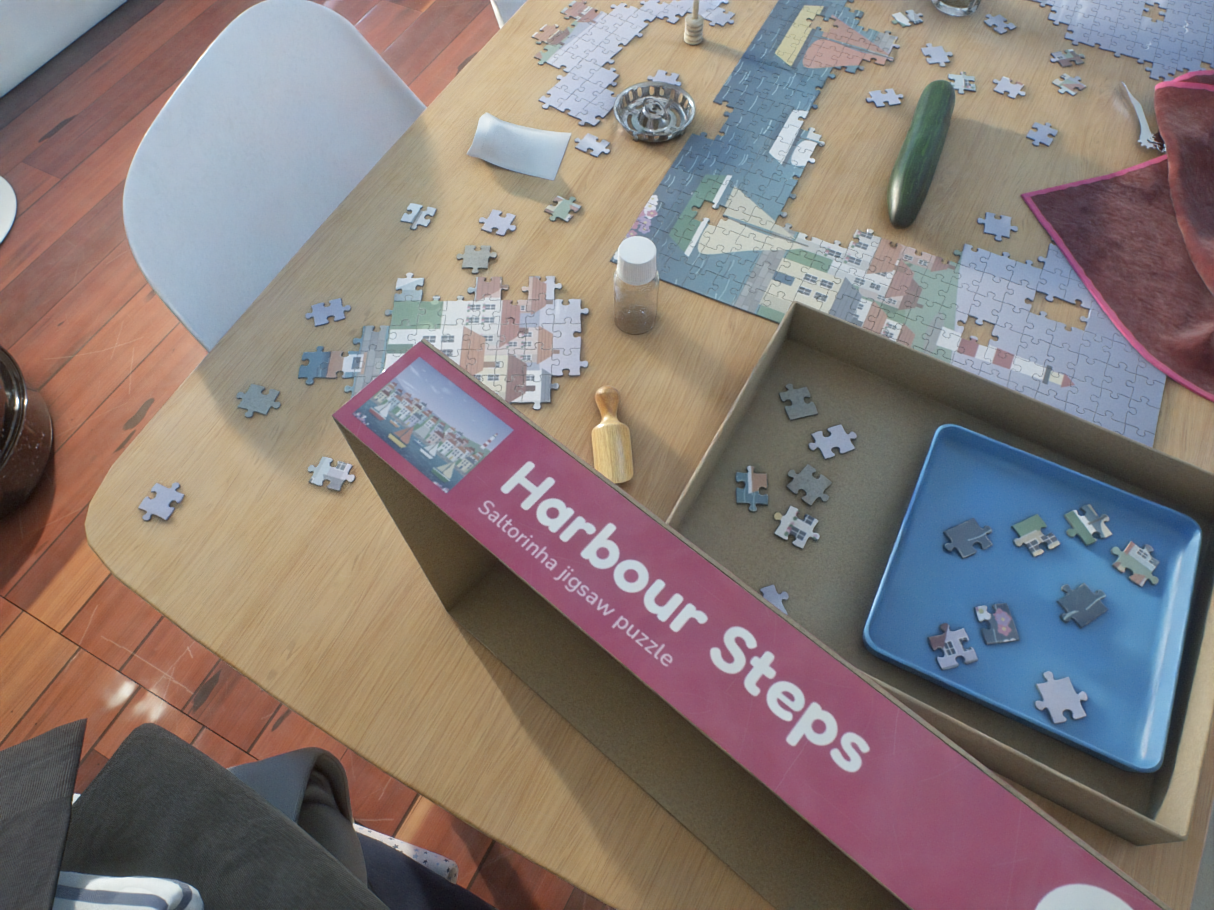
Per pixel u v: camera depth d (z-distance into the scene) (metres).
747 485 0.633
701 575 0.317
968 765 0.283
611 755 0.543
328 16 0.897
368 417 0.354
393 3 2.173
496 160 0.809
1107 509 0.617
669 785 0.533
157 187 0.738
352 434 0.351
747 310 0.720
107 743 1.268
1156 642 0.568
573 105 0.852
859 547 0.611
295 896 0.394
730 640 0.305
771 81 0.867
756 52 0.890
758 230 0.765
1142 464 0.610
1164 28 0.906
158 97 2.003
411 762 0.544
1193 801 0.480
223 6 2.179
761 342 0.705
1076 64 0.879
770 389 0.679
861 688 0.296
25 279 1.726
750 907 0.501
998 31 0.905
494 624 0.586
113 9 2.173
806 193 0.790
